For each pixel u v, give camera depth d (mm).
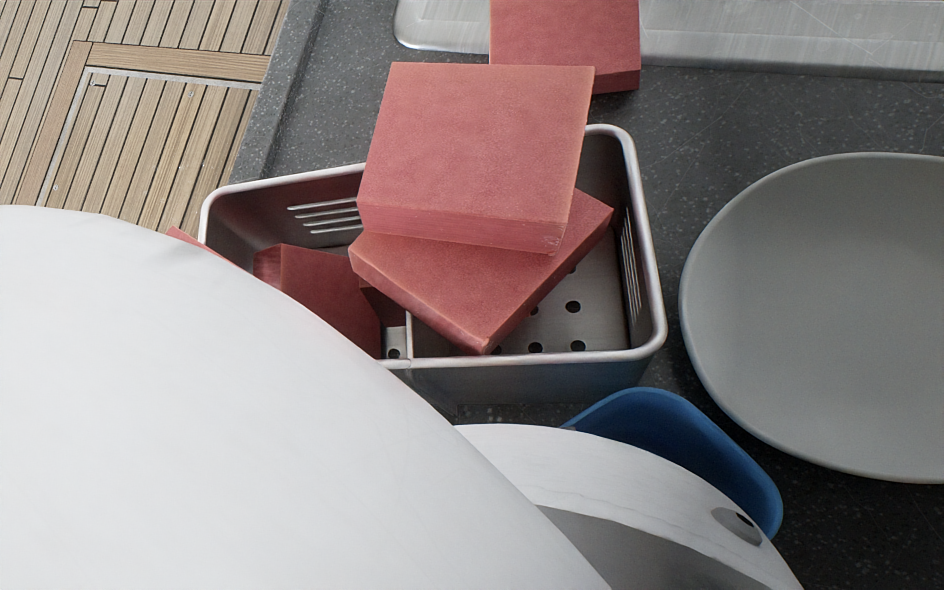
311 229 426
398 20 466
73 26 1849
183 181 1590
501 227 262
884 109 342
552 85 264
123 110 1713
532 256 272
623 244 349
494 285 274
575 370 281
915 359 313
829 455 305
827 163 322
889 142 339
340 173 343
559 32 392
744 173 363
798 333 333
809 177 328
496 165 263
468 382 324
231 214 398
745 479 278
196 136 1598
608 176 334
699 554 73
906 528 310
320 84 487
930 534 306
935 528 306
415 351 310
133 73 1721
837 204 331
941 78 333
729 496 299
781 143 359
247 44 1583
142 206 1629
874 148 341
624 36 376
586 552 71
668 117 385
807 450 307
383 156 281
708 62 379
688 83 383
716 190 368
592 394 345
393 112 285
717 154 371
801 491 328
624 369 275
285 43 490
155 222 1603
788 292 338
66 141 1780
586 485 104
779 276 341
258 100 491
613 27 380
